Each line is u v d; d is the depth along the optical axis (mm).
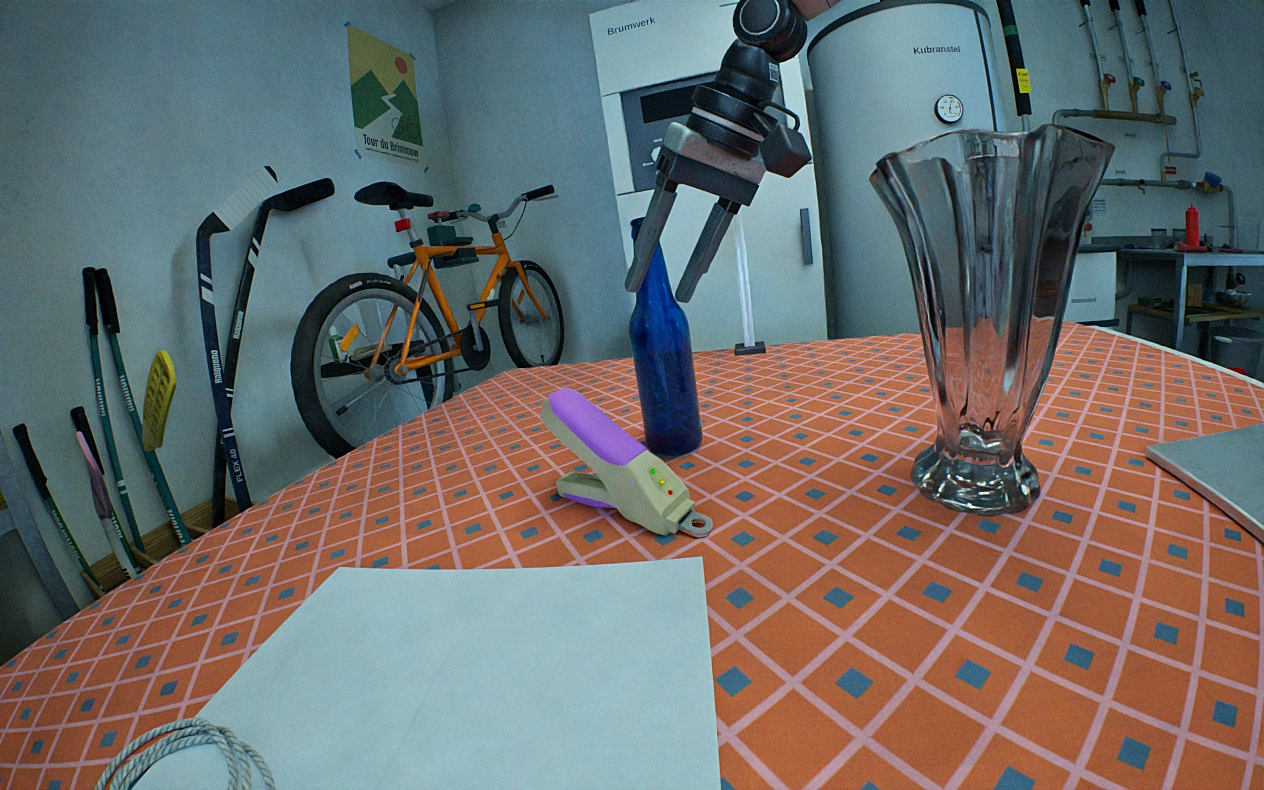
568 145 1907
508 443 535
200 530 732
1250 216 1062
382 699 183
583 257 2041
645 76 1165
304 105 1221
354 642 224
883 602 209
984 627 174
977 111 976
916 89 999
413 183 1789
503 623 237
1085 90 1288
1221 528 155
